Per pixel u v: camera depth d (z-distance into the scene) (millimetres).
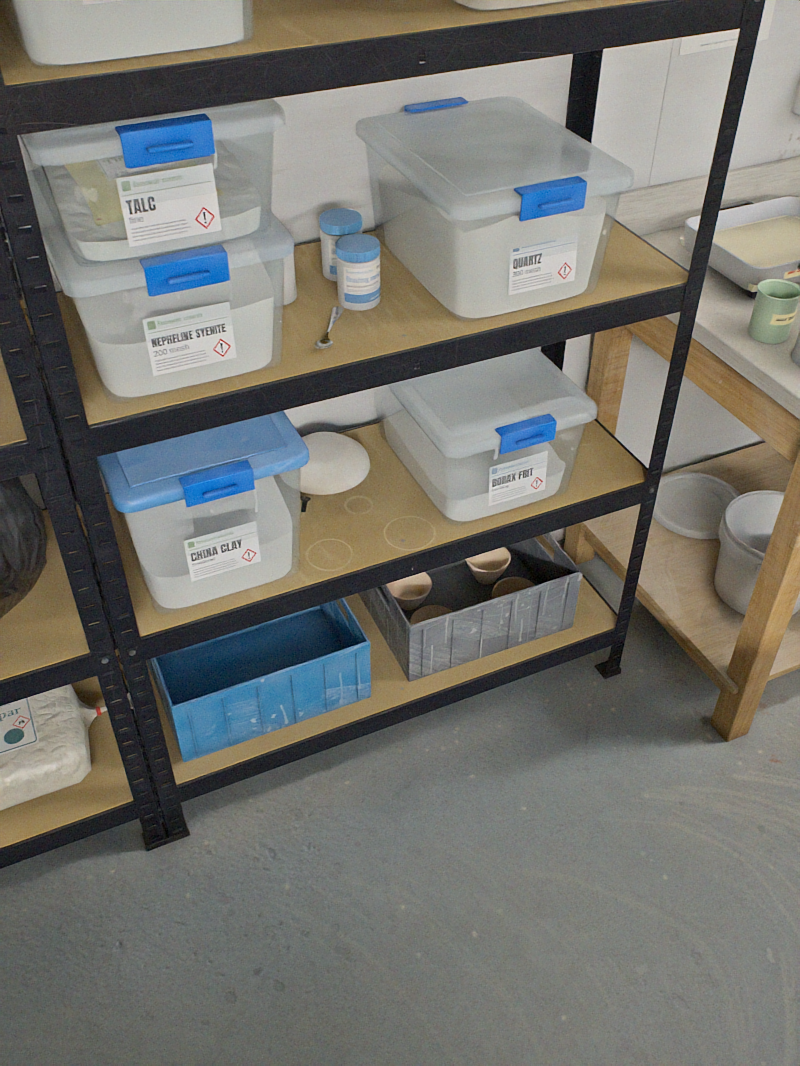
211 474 1548
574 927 1908
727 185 2172
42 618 1708
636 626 2488
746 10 1425
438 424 1999
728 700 2173
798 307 1928
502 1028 1770
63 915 1923
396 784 2144
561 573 2235
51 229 1571
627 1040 1755
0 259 1202
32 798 1904
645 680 2359
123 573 1570
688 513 2520
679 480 2618
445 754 2201
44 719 1931
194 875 1986
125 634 1648
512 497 1880
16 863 2004
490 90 1828
